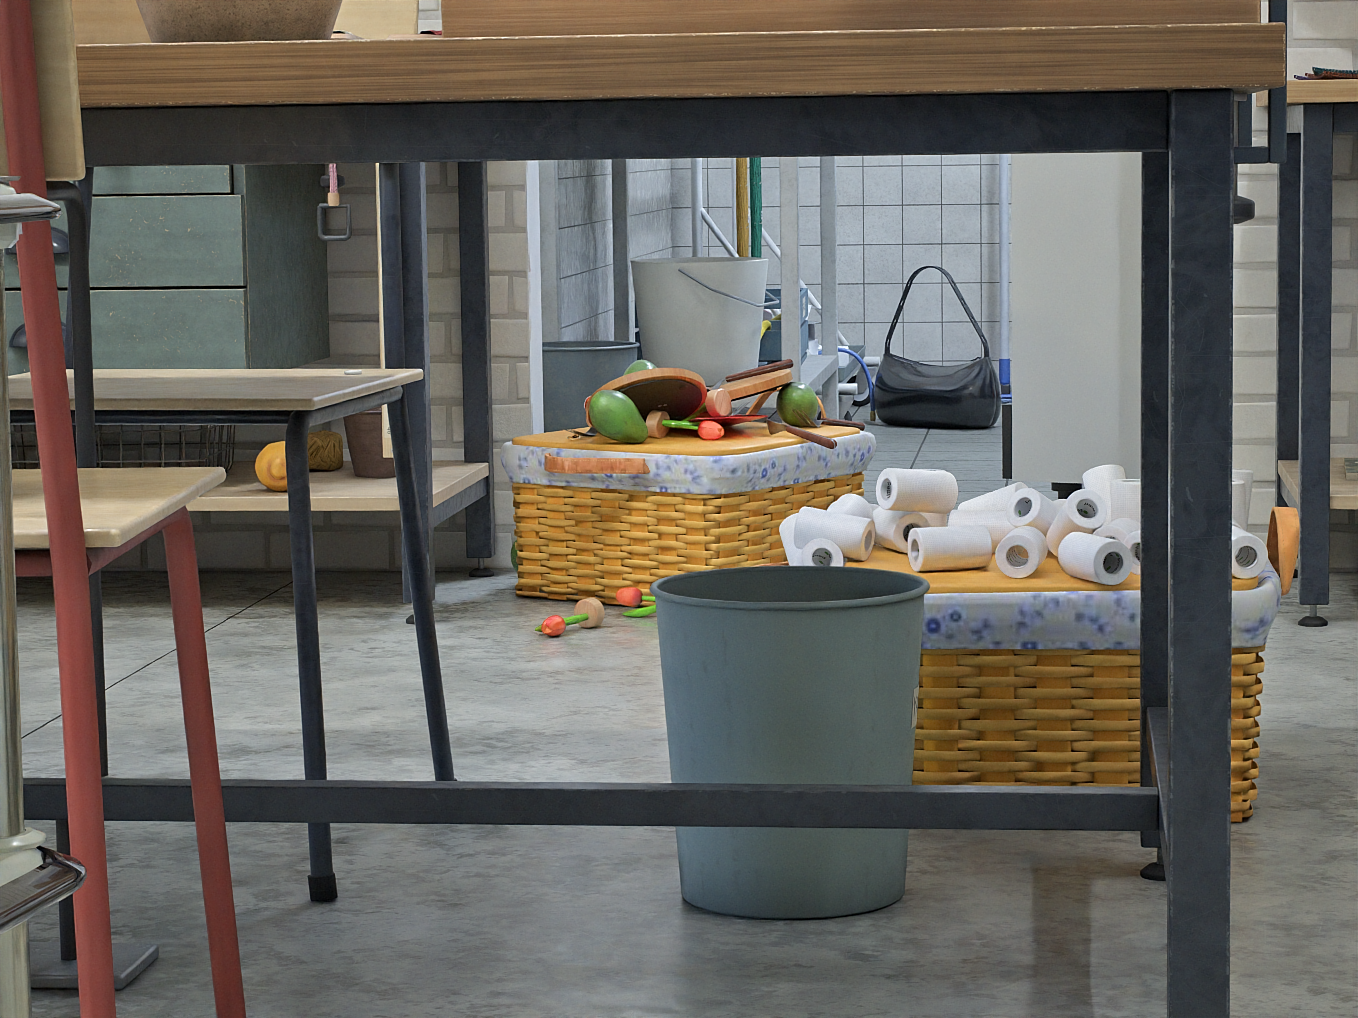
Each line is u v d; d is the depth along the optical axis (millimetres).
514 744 3669
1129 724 3186
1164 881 2950
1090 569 3155
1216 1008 2150
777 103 2161
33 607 4824
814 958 2691
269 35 2304
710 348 6263
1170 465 2114
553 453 4741
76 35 2697
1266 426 4994
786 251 6108
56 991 2621
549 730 3753
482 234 5022
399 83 2110
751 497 4668
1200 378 2103
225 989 2300
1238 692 3184
